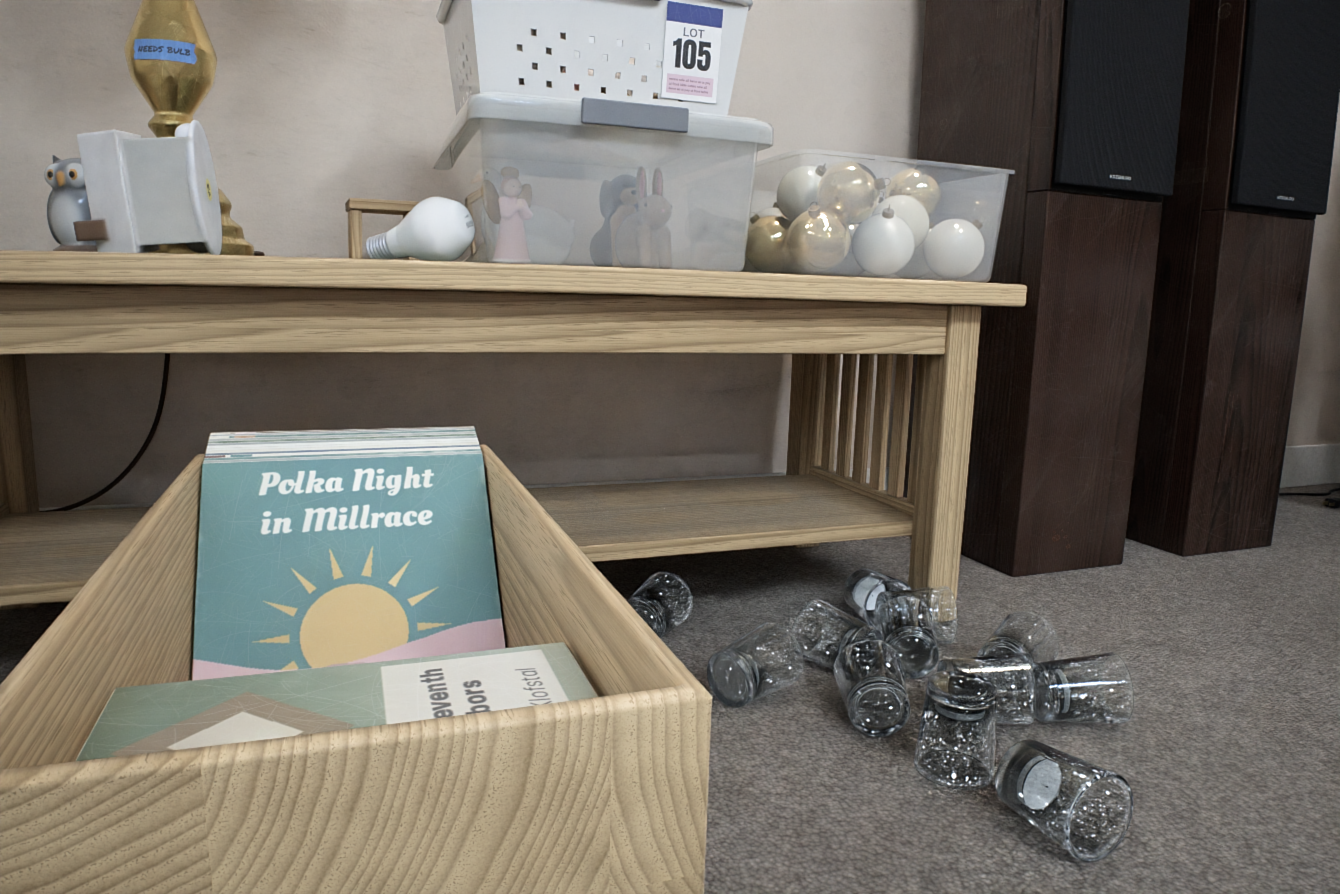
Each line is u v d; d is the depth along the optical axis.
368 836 0.226
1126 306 1.175
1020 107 1.137
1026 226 1.136
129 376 1.063
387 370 1.171
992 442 1.213
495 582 0.563
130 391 1.067
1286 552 1.336
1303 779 0.678
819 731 0.749
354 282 0.703
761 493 1.146
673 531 0.952
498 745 0.235
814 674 0.864
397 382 1.178
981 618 1.028
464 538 0.573
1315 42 1.200
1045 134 1.097
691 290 0.804
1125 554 1.308
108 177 0.681
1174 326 1.299
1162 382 1.323
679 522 0.990
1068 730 0.758
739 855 0.578
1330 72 1.221
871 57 1.341
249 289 0.708
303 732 0.294
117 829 0.204
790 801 0.643
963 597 1.100
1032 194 1.124
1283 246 1.266
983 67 1.199
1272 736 0.749
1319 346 1.819
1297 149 1.220
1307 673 0.883
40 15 0.967
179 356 1.080
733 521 1.001
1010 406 1.177
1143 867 0.569
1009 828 0.613
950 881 0.554
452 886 0.237
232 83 1.049
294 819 0.219
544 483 1.273
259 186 1.079
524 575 0.486
